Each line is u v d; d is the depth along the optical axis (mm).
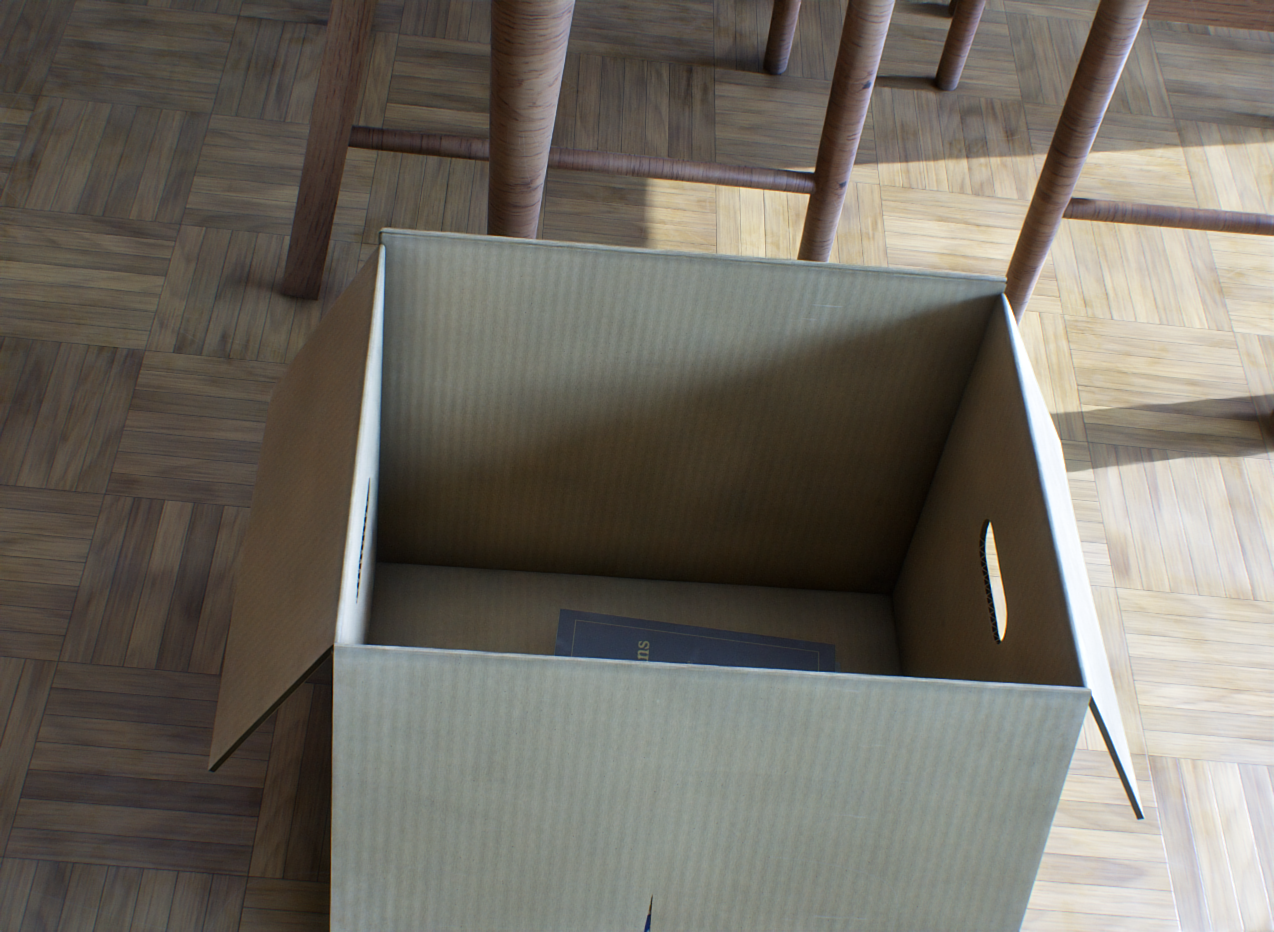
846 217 1797
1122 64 1451
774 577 1466
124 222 1678
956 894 1094
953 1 2033
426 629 1411
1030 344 1706
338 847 1054
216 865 1267
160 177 1724
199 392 1552
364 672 996
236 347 1591
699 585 1468
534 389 1310
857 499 1398
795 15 1886
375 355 1171
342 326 1206
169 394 1547
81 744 1317
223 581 1426
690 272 1231
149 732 1330
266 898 1255
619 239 1739
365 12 1422
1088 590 1231
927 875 1086
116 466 1489
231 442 1519
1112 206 1565
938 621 1342
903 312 1260
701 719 1022
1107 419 1652
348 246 1690
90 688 1349
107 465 1489
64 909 1233
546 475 1376
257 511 1207
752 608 1459
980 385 1275
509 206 1475
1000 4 2071
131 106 1787
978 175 1863
